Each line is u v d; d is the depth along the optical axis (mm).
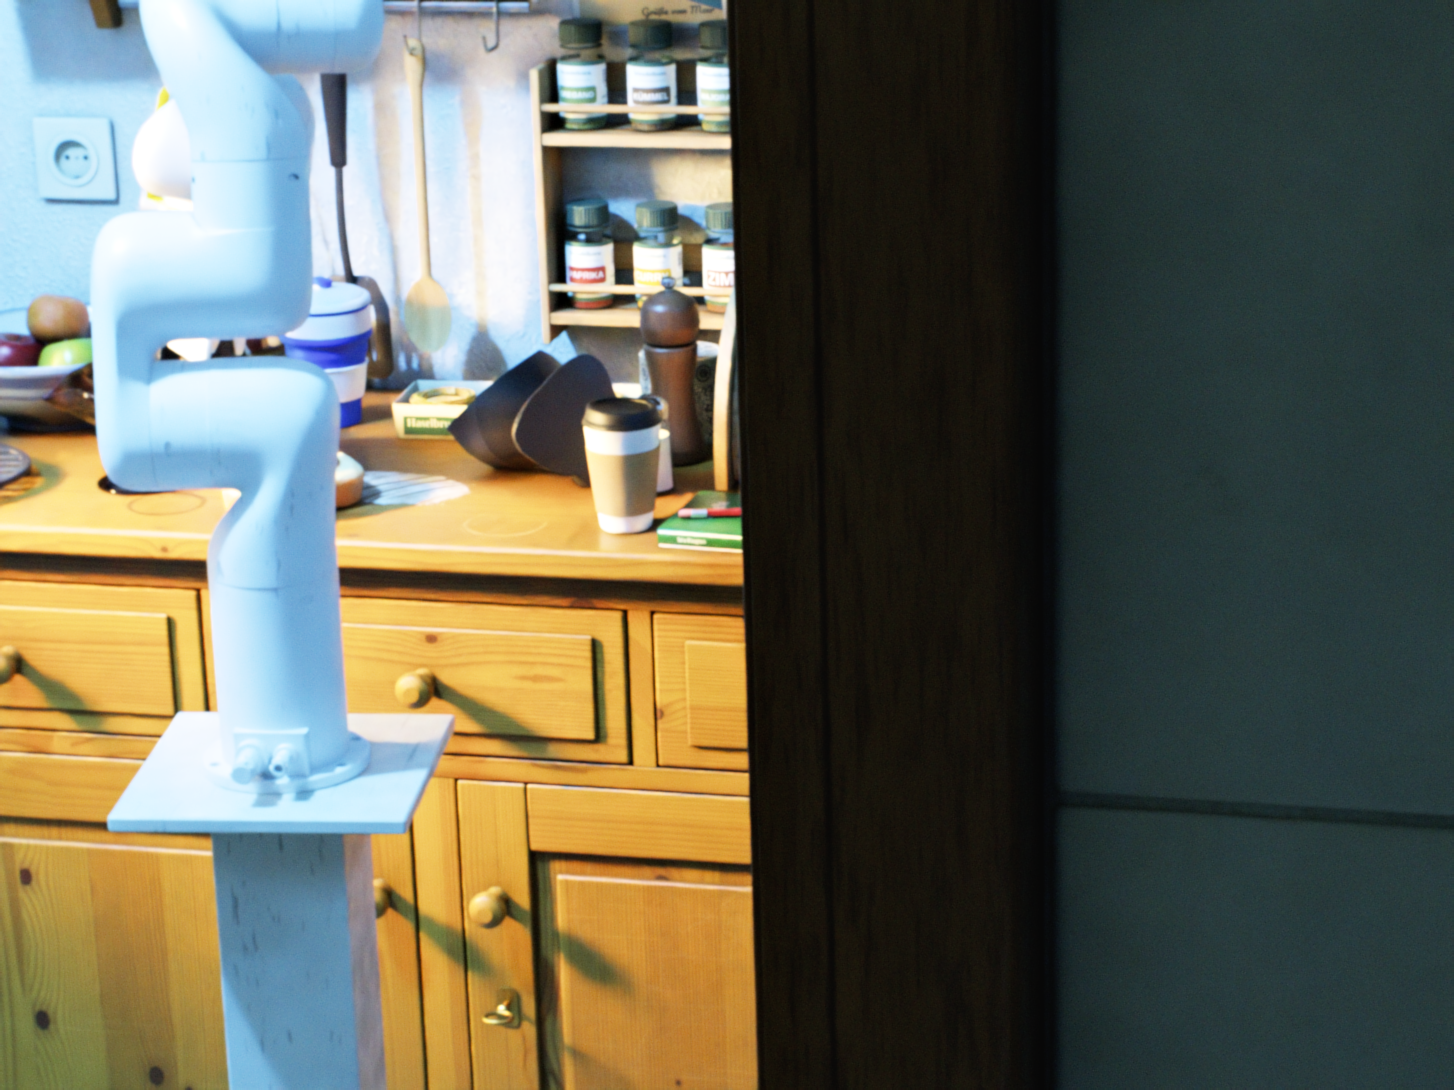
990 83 794
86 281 3634
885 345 818
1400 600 839
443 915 3243
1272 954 873
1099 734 866
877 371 820
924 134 801
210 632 3210
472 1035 3273
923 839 853
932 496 827
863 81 801
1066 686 865
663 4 3409
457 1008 3269
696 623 3098
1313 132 811
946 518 827
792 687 850
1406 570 837
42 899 3335
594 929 3213
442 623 3153
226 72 2626
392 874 3241
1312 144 812
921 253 810
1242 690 855
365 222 3546
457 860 3223
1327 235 817
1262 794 862
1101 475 847
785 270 819
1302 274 821
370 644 3171
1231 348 830
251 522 2678
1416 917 862
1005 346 813
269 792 2724
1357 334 822
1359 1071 877
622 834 3177
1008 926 855
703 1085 3236
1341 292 820
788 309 822
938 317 813
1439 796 851
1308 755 856
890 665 841
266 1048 2805
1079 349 839
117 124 3575
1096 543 852
